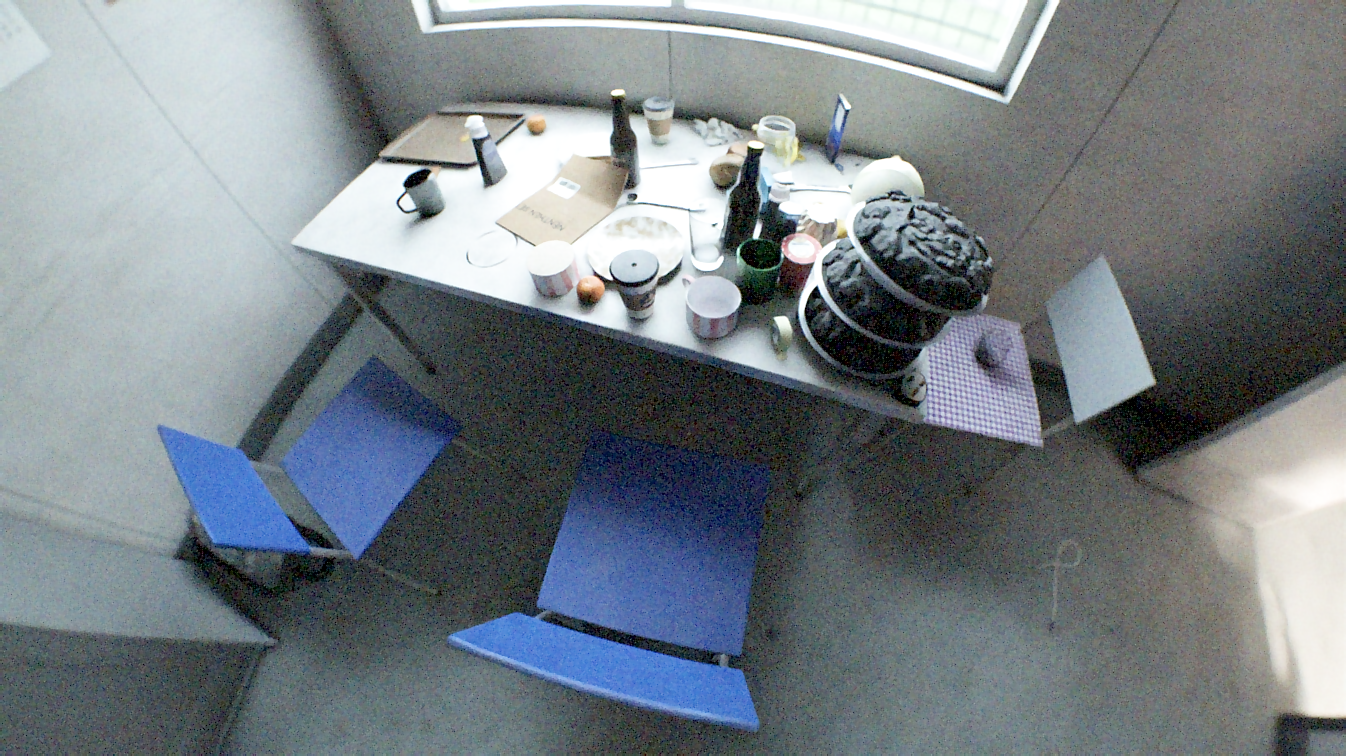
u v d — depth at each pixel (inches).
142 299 31.31
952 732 36.72
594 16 39.91
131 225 28.10
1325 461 29.28
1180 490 48.55
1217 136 24.02
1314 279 26.55
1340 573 37.65
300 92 43.06
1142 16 20.78
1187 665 36.31
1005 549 47.77
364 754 33.58
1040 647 40.81
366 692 37.43
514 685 39.84
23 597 13.69
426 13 41.43
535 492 51.92
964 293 19.11
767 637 43.51
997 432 37.48
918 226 20.33
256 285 46.40
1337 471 28.79
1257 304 33.10
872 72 35.03
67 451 24.42
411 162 41.56
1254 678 32.88
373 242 34.38
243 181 40.09
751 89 40.64
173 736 23.48
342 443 35.77
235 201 39.91
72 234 22.14
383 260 33.03
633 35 38.71
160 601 28.44
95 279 25.54
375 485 33.83
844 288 23.24
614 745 37.09
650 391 59.85
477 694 38.94
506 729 37.20
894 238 19.84
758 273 27.40
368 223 35.94
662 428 56.96
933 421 38.14
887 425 57.44
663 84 42.90
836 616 44.57
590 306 30.14
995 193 40.23
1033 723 36.06
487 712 37.99
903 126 38.43
